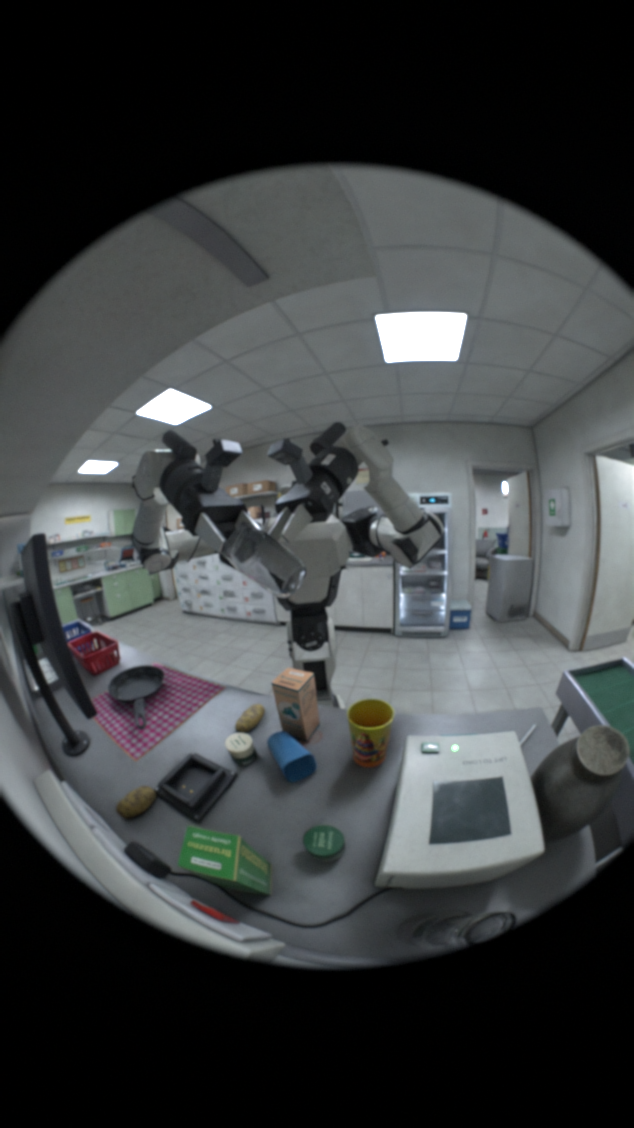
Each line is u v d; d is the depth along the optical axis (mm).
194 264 80
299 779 347
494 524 5928
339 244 90
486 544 5521
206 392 1748
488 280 492
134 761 303
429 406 2388
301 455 390
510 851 78
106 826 74
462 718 465
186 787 278
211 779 299
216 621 3609
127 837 116
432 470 2977
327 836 201
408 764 245
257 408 2308
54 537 2447
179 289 108
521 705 1378
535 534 2716
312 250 98
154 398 1540
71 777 163
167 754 355
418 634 2792
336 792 318
